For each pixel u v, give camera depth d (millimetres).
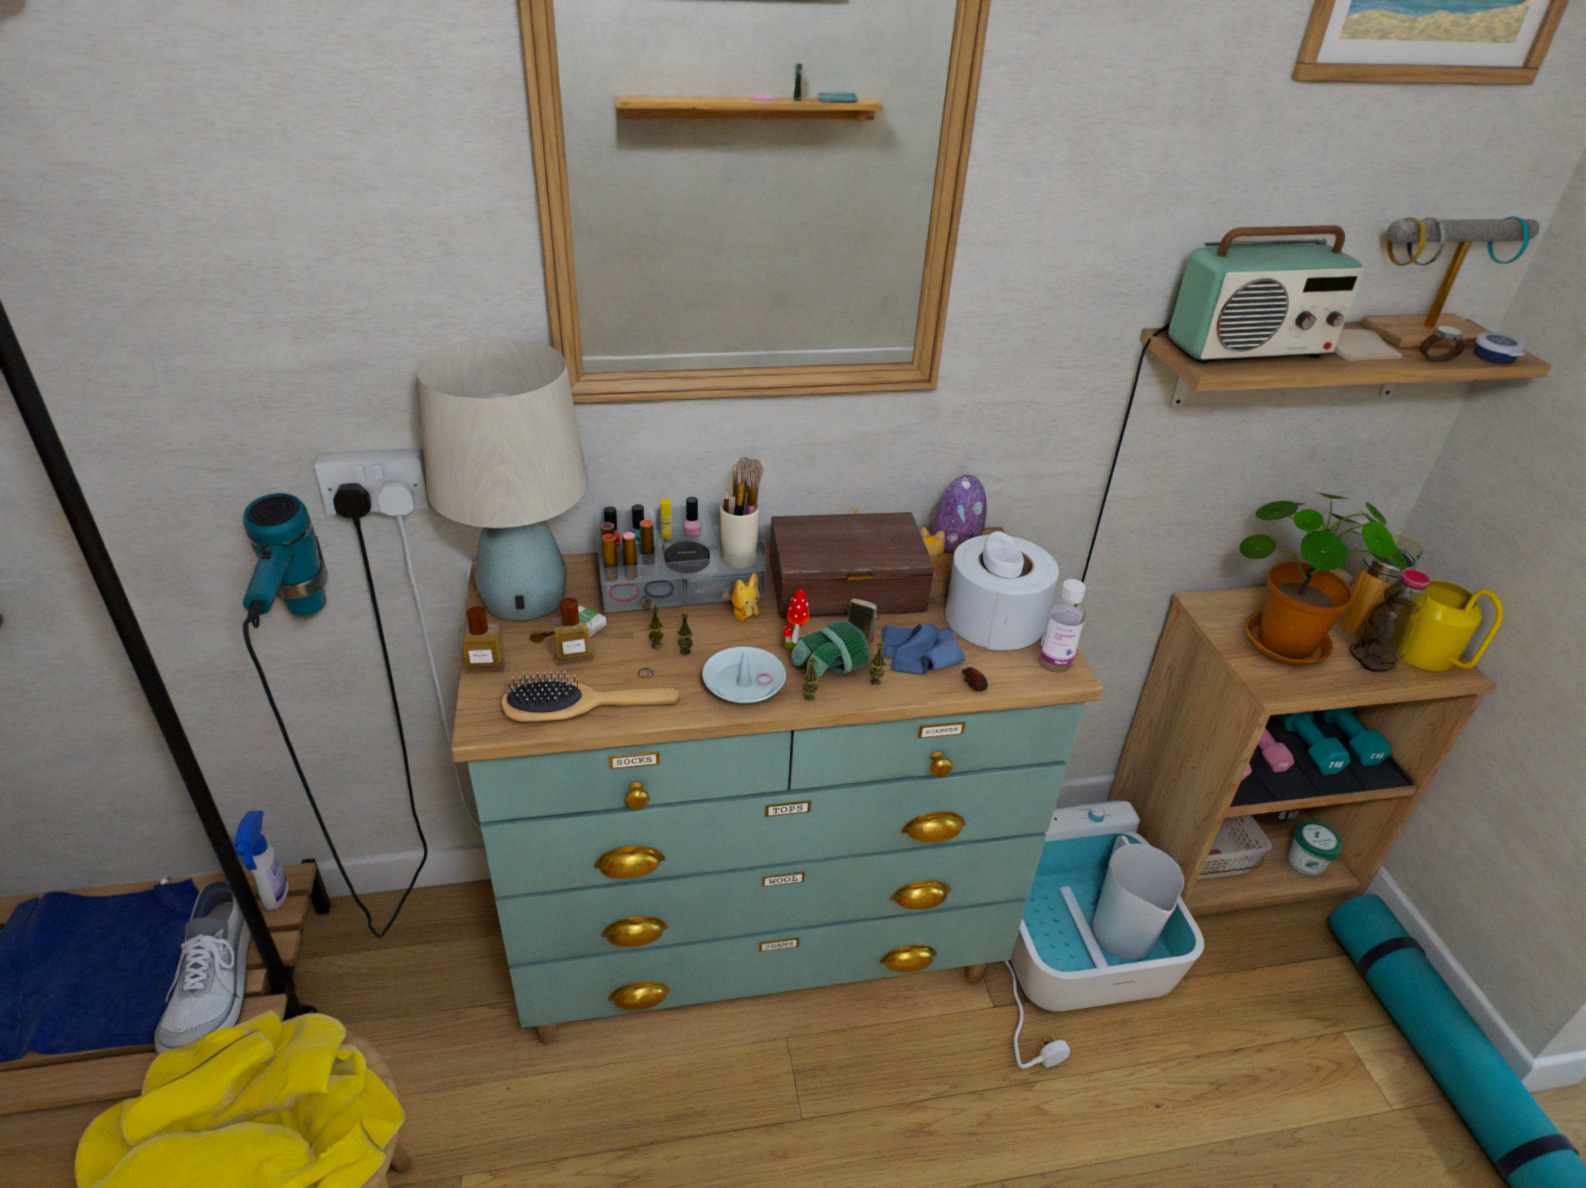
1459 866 1945
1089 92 1414
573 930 1607
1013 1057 1871
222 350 1410
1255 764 2004
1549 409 1692
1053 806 1640
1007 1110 1793
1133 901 1899
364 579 1666
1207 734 1916
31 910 1810
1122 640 2067
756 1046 1865
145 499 1517
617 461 1621
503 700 1380
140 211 1290
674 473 1653
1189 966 1907
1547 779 1746
